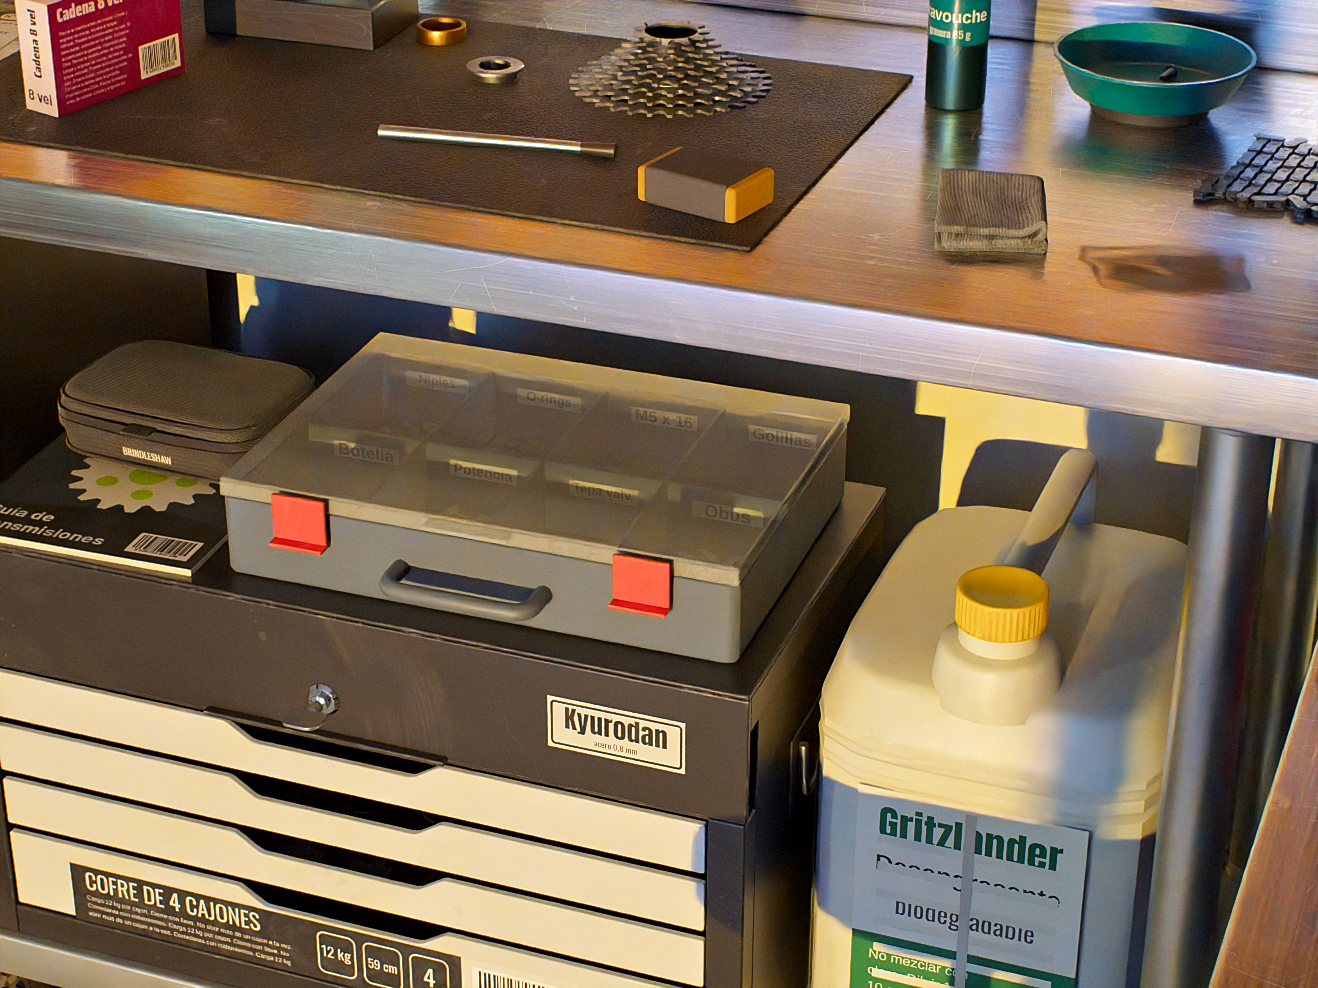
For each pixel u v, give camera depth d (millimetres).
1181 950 1604
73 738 1888
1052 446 2034
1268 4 1802
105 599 1809
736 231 1551
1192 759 1542
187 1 1942
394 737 1771
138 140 1684
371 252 1561
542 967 1818
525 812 1763
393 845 1818
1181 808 1560
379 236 1555
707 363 2110
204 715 1830
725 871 1722
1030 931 1715
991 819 1687
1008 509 1895
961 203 1565
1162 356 1412
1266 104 1758
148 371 1943
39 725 1933
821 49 1857
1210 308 1462
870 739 1698
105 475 1905
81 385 1921
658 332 1516
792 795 1792
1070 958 1713
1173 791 1560
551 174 1632
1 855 1958
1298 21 1800
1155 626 1744
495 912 1811
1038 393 1447
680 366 2120
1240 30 1817
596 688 1693
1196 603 1500
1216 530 1473
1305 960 950
